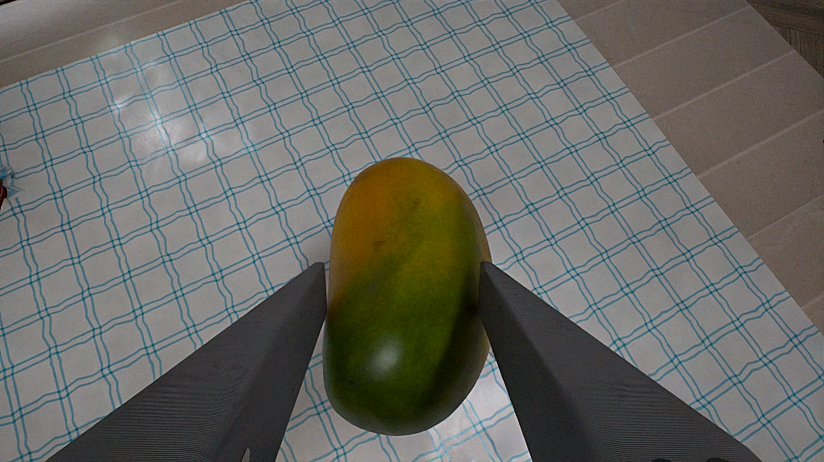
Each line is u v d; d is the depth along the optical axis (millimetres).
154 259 429
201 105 490
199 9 538
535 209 460
